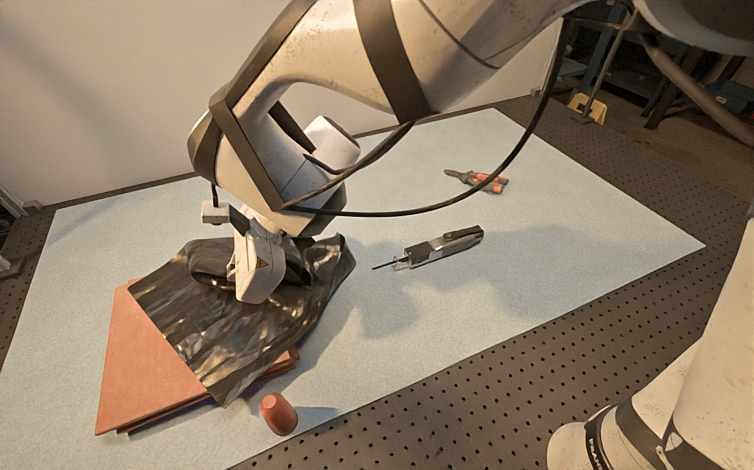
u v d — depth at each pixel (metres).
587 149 1.119
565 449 0.484
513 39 0.201
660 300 0.708
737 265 0.230
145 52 0.822
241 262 0.519
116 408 0.525
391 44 0.208
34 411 0.571
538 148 1.121
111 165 0.959
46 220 0.916
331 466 0.513
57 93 0.807
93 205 0.951
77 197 0.979
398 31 0.203
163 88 0.886
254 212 0.486
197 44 0.853
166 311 0.643
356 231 0.861
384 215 0.358
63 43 0.754
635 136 2.790
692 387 0.246
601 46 1.917
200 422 0.555
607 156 1.088
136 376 0.559
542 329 0.666
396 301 0.713
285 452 0.527
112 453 0.526
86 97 0.834
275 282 0.490
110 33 0.774
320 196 0.375
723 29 0.116
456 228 0.863
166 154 0.999
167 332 0.612
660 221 0.869
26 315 0.703
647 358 0.622
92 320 0.693
